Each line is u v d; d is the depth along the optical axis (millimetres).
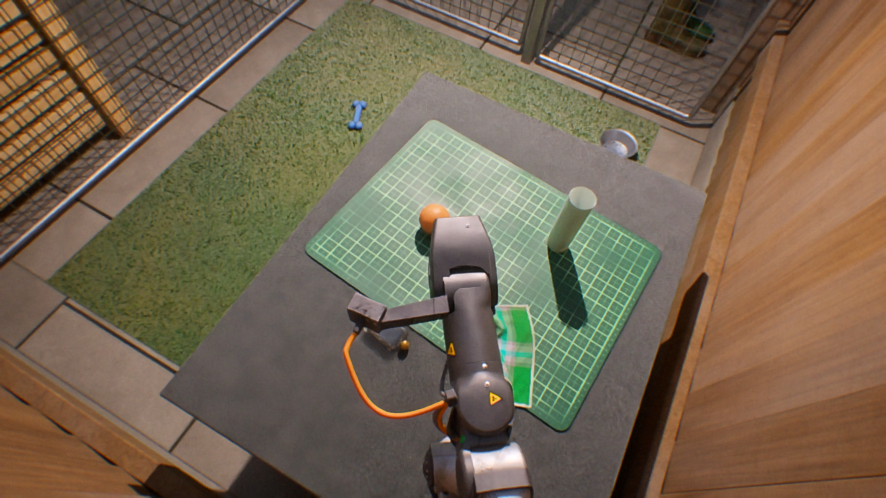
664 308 960
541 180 1089
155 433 1381
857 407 594
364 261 963
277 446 794
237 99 2005
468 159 1105
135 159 1828
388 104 2042
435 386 857
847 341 668
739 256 1172
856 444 573
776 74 1598
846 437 592
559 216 921
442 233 620
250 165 1850
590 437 833
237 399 825
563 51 2283
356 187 1051
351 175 1066
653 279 990
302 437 803
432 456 683
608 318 938
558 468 806
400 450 803
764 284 974
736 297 1065
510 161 1114
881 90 907
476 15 2181
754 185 1300
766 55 1657
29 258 1610
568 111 2097
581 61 2257
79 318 1524
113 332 1515
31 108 1536
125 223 1696
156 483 914
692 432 972
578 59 2262
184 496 907
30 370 1042
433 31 2291
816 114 1130
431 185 1063
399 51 2210
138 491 864
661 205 1082
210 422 805
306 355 869
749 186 1329
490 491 488
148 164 1821
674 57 2314
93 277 1593
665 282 988
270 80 2070
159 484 914
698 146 2049
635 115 2112
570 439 829
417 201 1040
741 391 865
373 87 2090
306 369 857
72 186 1753
